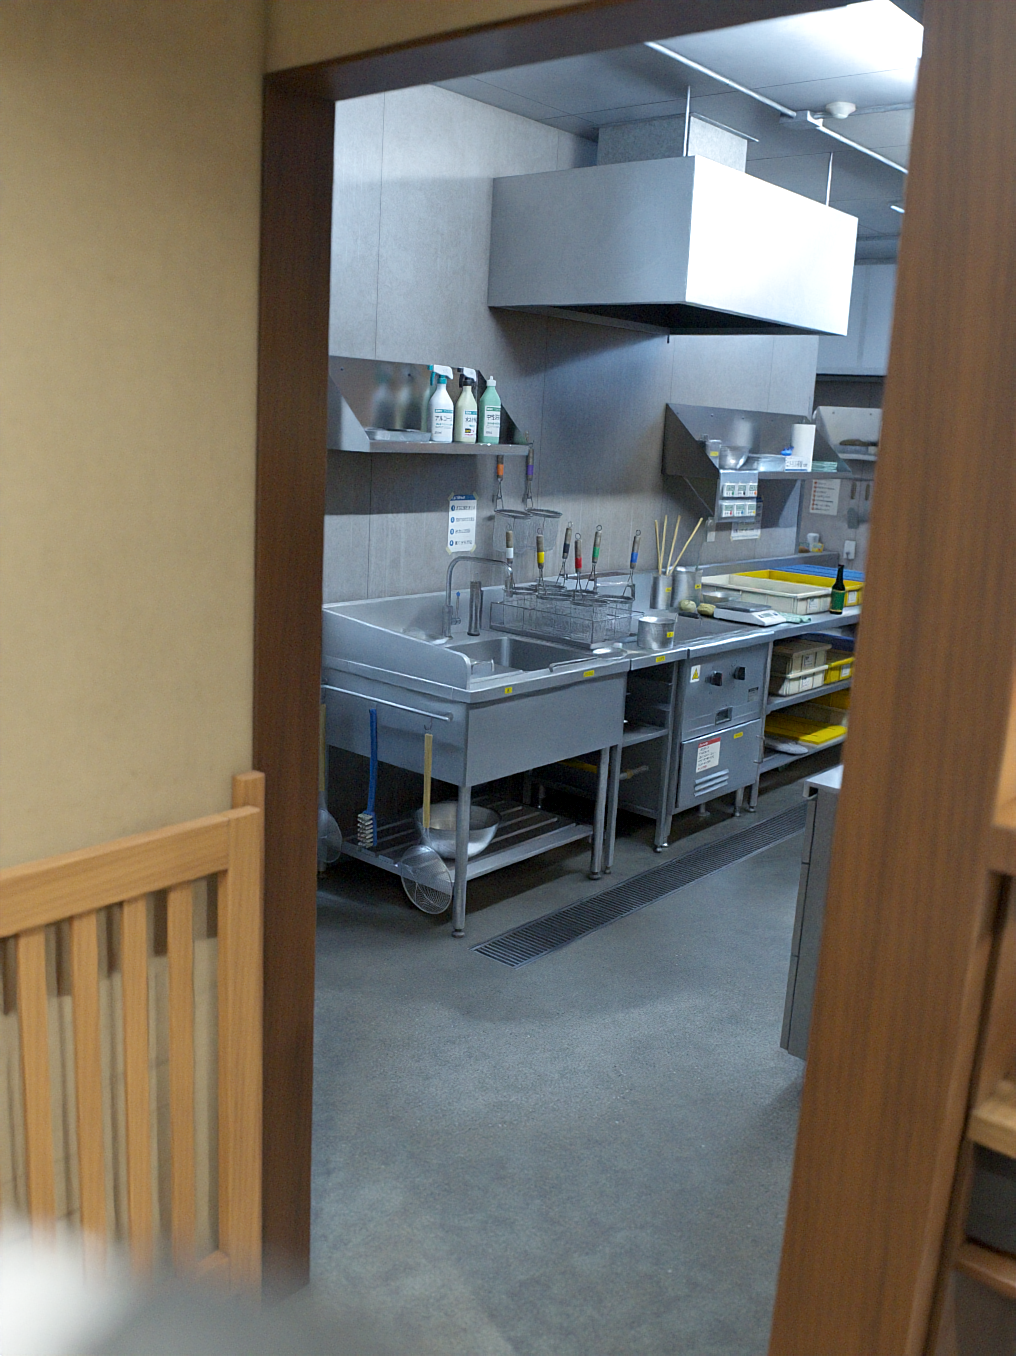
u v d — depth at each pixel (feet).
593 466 16.473
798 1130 4.309
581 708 13.040
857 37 10.641
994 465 3.584
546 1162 8.548
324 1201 7.979
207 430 5.650
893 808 3.928
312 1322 0.406
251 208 5.614
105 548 5.349
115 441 5.293
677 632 15.434
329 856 13.021
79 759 5.433
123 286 5.187
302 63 5.370
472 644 14.069
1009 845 3.692
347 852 13.182
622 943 12.300
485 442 13.954
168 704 5.753
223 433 5.722
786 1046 9.536
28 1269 0.425
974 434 3.611
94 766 5.499
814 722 19.610
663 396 17.470
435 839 12.580
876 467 3.826
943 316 3.627
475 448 13.338
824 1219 4.281
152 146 5.170
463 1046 10.098
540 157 14.570
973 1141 4.338
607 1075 9.758
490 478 14.901
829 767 19.314
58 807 5.392
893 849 3.945
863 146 14.641
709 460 17.203
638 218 12.801
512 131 14.119
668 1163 8.606
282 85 5.563
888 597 3.853
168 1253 0.447
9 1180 5.516
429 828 12.562
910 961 3.952
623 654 13.816
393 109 12.683
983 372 3.570
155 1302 0.392
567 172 13.323
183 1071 5.929
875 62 11.321
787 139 14.547
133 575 5.483
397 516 13.795
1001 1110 4.319
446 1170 8.393
